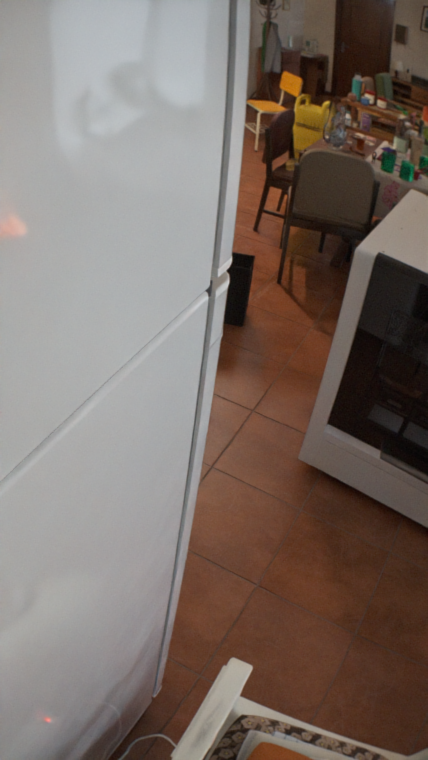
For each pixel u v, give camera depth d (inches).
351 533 78.87
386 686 61.32
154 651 47.82
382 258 60.75
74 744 39.31
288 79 187.04
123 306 18.74
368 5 247.86
